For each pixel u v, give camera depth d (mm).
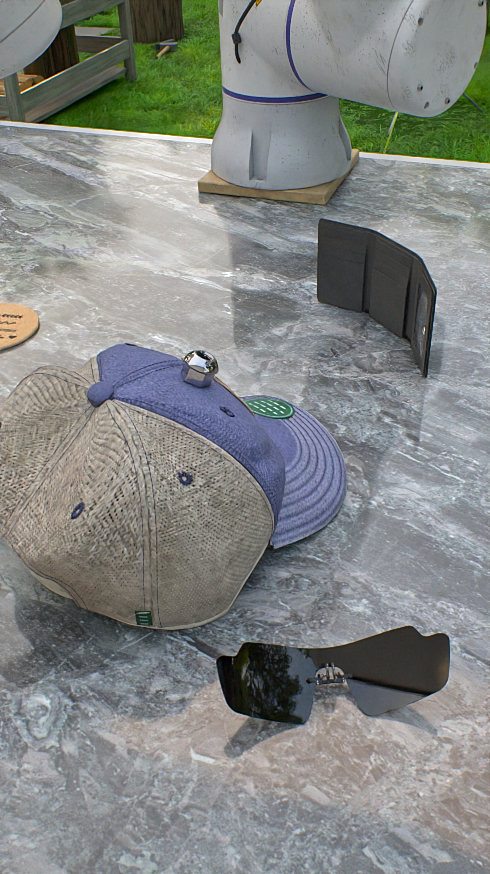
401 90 931
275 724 503
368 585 589
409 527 634
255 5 1022
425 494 663
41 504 544
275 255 1013
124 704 518
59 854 446
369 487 671
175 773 480
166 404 545
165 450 532
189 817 459
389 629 558
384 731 497
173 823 457
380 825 452
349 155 1184
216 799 467
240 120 1120
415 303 806
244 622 566
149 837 451
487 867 433
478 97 4362
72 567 523
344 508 653
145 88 4688
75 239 1069
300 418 682
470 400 762
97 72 4483
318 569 603
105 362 586
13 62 650
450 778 472
